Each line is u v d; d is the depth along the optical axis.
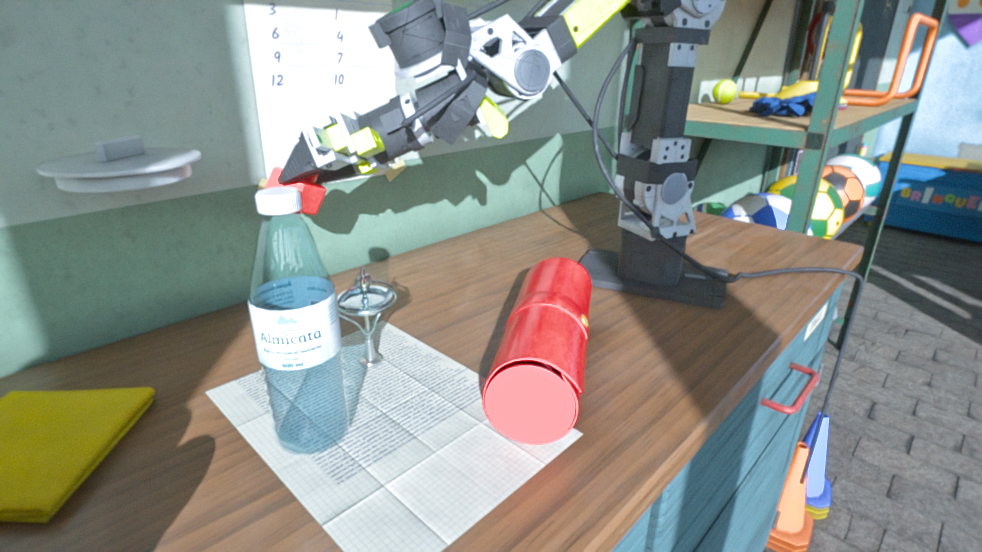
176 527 0.365
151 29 0.549
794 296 0.724
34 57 0.489
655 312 0.676
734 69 1.658
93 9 0.511
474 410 0.488
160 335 0.612
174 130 0.590
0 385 0.517
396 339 0.608
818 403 1.802
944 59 3.476
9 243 0.513
